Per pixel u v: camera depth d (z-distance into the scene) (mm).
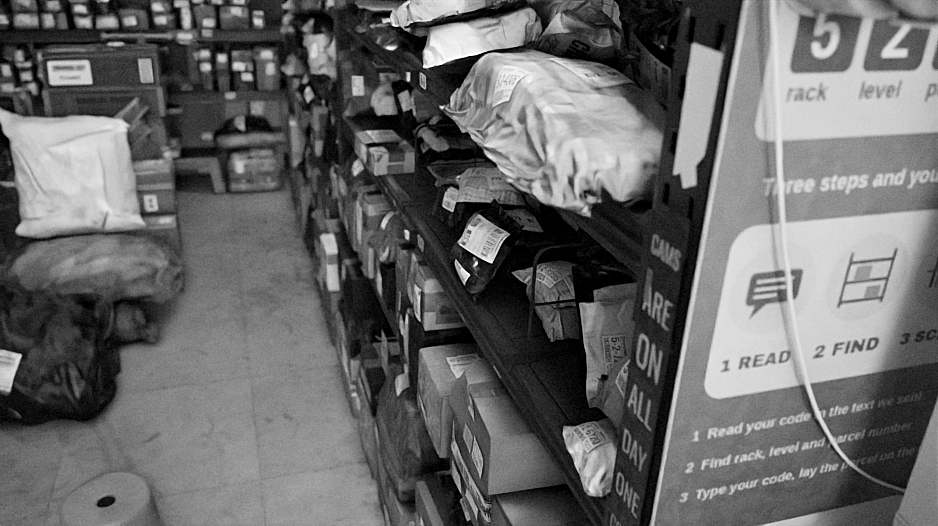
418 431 1884
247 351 3053
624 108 851
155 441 2518
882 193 716
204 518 2209
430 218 1747
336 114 2702
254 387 2823
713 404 763
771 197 678
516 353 1206
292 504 2274
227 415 2662
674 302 719
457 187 1714
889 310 784
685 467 789
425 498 1706
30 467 2381
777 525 876
